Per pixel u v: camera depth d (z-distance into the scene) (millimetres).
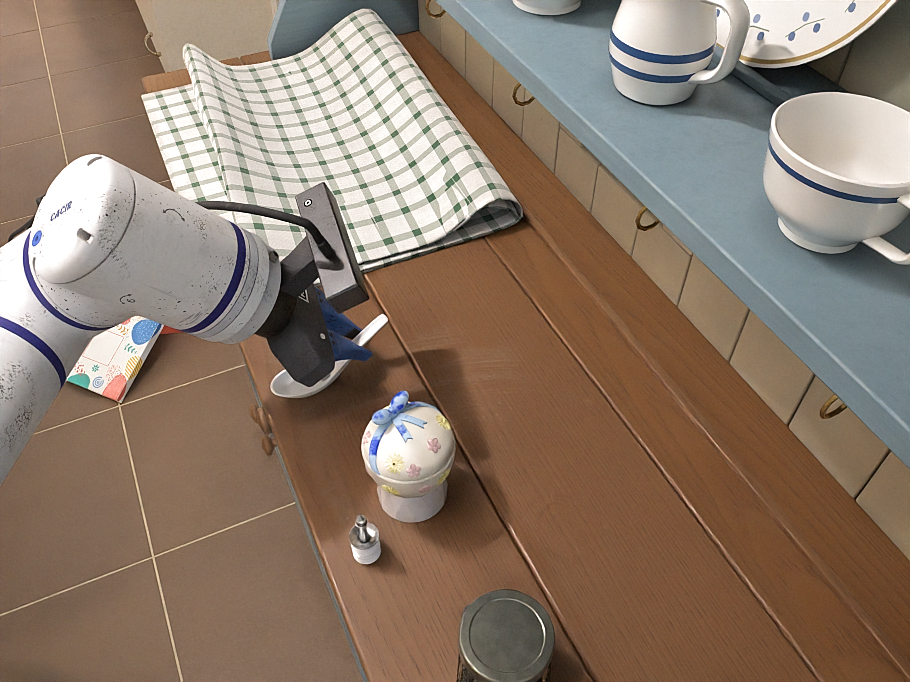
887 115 439
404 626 630
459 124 1028
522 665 536
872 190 387
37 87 2944
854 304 419
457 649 617
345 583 654
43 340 583
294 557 1643
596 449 747
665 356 827
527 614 561
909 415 369
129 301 571
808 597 646
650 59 521
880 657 612
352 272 627
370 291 894
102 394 1907
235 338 651
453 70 1234
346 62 1175
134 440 1843
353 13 1222
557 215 987
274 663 1493
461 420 770
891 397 376
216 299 604
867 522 694
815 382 706
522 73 602
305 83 1178
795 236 450
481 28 642
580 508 704
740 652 615
